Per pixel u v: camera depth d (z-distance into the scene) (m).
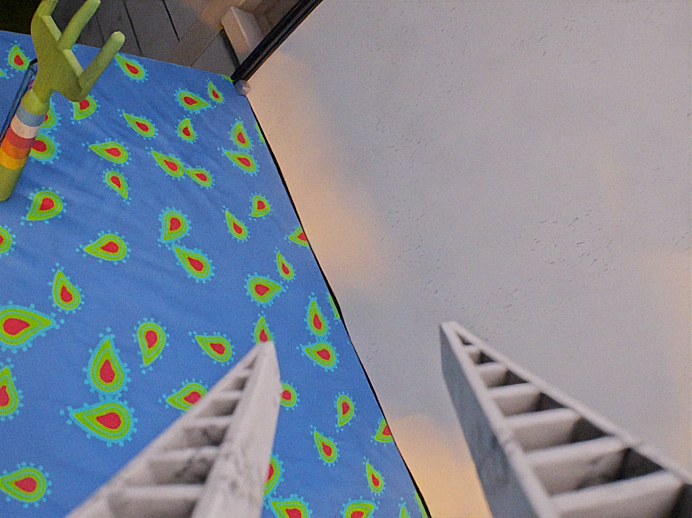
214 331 0.579
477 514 0.637
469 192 0.619
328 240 0.760
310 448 0.596
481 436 0.089
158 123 0.668
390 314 0.698
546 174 0.559
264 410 0.111
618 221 0.509
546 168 0.559
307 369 0.655
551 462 0.069
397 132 0.675
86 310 0.477
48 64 0.348
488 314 0.612
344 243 0.743
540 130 0.557
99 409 0.441
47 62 0.348
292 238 0.758
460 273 0.630
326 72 0.742
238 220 0.694
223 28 1.092
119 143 0.603
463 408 0.106
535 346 0.577
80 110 0.580
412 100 0.658
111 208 0.553
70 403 0.424
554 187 0.554
